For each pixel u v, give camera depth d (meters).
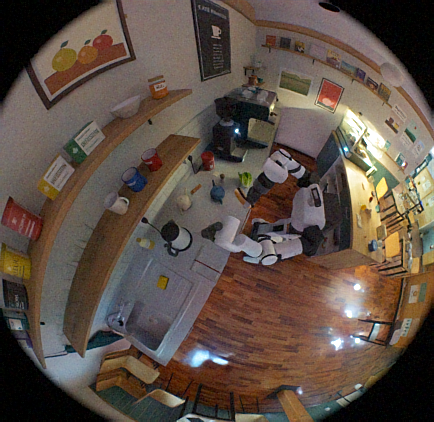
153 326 0.761
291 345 1.000
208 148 1.305
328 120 1.503
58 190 0.208
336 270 1.406
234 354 1.052
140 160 0.634
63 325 0.211
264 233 1.185
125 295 0.743
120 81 0.284
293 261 1.585
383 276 1.029
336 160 1.454
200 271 0.820
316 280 1.407
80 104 0.205
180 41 0.321
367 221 0.818
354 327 0.797
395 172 0.980
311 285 1.389
